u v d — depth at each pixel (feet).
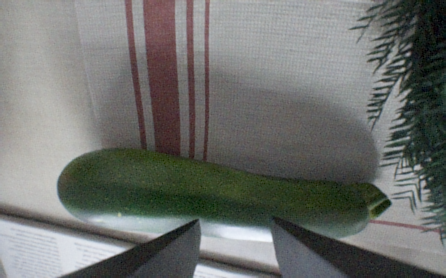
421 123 0.323
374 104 0.419
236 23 0.438
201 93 0.503
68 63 0.521
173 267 0.294
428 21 0.285
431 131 0.295
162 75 0.498
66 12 0.476
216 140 0.546
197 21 0.446
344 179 0.544
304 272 0.264
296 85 0.470
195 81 0.494
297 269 0.285
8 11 0.490
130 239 0.736
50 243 0.755
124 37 0.474
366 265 0.199
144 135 0.564
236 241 0.679
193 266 0.363
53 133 0.606
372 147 0.503
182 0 0.434
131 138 0.572
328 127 0.497
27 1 0.477
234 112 0.511
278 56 0.453
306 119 0.497
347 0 0.401
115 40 0.479
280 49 0.447
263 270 0.715
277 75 0.467
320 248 0.243
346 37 0.424
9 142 0.637
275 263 0.696
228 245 0.690
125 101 0.533
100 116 0.558
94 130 0.585
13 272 0.854
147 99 0.525
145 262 0.233
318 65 0.450
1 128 0.621
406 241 0.591
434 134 0.290
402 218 0.565
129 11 0.453
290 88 0.474
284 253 0.329
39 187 0.694
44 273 0.830
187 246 0.341
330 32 0.424
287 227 0.329
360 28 0.382
